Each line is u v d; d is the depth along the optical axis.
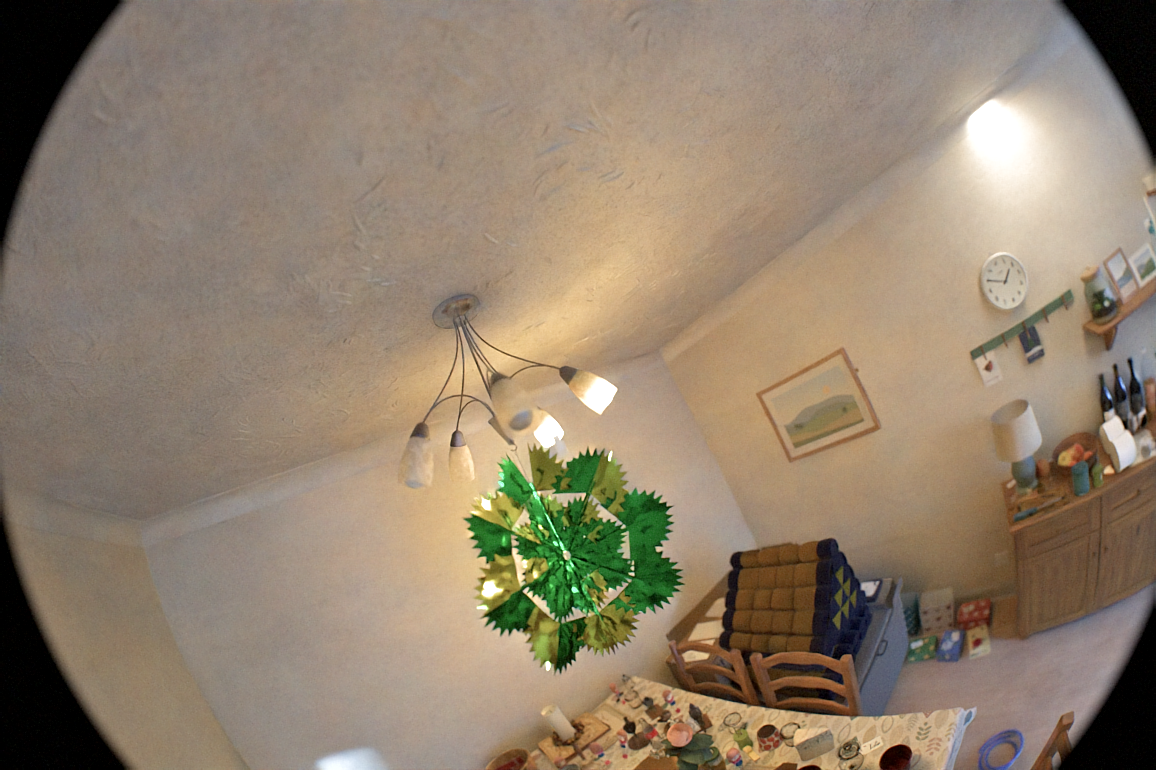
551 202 0.617
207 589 0.743
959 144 0.777
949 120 0.731
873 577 1.582
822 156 0.812
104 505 0.370
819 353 1.681
